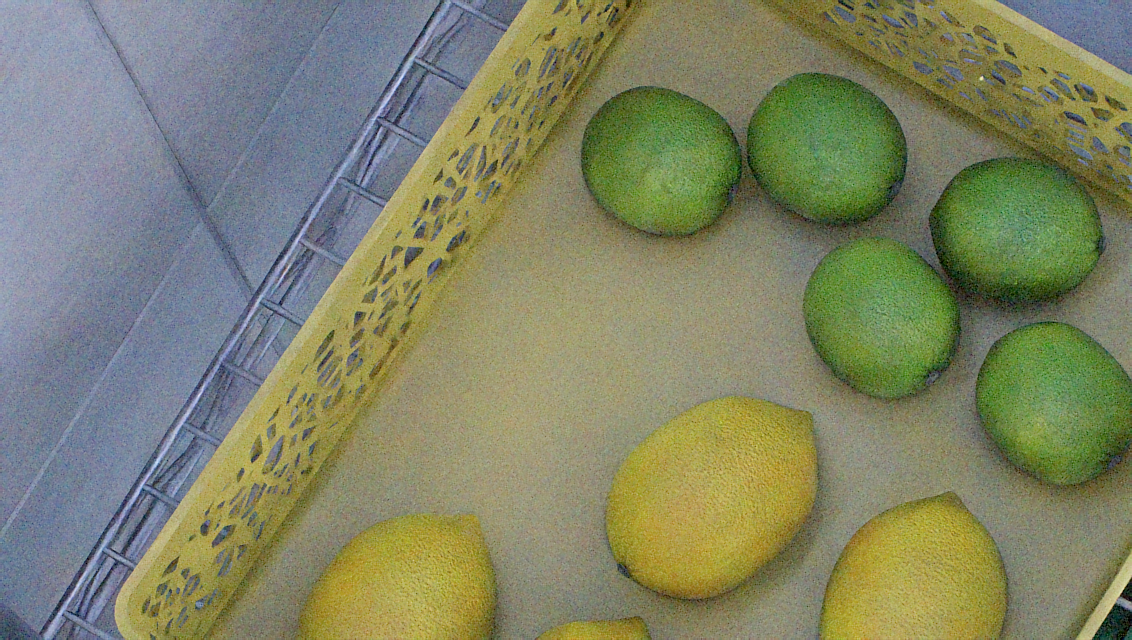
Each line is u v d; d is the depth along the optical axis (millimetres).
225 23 990
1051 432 963
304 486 1021
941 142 1035
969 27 975
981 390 983
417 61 1065
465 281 1039
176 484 1067
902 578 943
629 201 1004
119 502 1127
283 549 1024
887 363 977
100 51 916
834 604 954
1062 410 960
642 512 960
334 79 1105
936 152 1034
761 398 1020
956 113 1033
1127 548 994
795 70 1046
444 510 1022
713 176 998
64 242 963
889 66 1036
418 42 1067
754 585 1005
